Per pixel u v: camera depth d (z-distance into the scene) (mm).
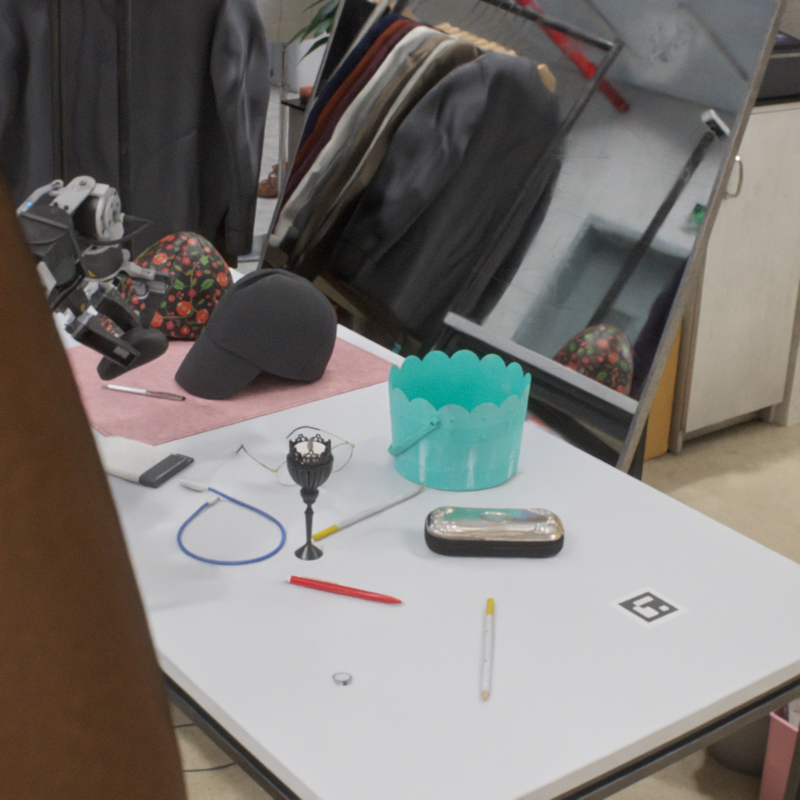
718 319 3617
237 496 1902
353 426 2115
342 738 1437
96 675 189
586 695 1520
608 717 1485
